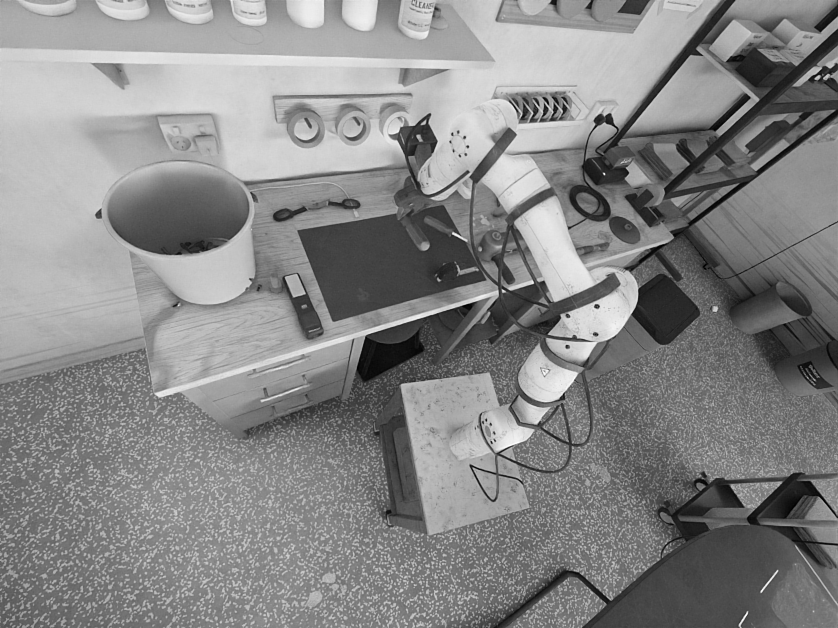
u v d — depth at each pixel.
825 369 2.381
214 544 1.390
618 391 2.222
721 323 2.773
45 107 0.761
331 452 1.648
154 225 0.849
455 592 1.517
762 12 1.449
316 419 1.698
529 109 1.236
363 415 1.762
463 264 1.099
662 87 1.525
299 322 0.933
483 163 0.498
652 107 1.706
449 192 0.649
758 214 2.747
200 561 1.357
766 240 2.747
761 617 0.913
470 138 0.485
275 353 0.893
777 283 2.612
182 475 1.466
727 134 1.378
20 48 0.501
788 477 1.627
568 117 1.329
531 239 0.517
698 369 2.482
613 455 2.007
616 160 1.545
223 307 0.914
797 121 2.149
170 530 1.377
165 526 1.378
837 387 2.391
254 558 1.401
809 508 1.505
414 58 0.756
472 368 2.037
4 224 0.933
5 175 0.838
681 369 2.442
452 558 1.573
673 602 0.876
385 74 1.012
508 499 1.046
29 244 1.007
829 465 2.378
